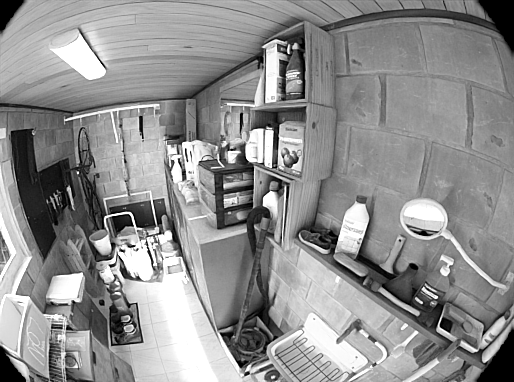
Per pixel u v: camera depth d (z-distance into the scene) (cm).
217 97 168.0
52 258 102.1
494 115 12.1
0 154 36.4
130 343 113.2
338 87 59.9
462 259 25.8
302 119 80.1
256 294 128.8
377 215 55.8
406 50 31.5
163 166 289.3
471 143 22.5
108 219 254.0
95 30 35.4
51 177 122.8
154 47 72.4
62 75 58.4
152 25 49.3
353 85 54.1
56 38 22.2
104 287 170.0
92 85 103.3
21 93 38.7
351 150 62.0
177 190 156.3
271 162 78.3
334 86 60.3
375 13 32.4
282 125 70.2
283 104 65.8
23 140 65.5
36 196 90.2
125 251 205.4
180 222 184.5
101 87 117.9
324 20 49.2
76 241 152.0
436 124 31.9
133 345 112.6
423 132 36.5
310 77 53.6
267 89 73.1
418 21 21.7
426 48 24.9
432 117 32.5
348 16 41.3
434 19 15.7
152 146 269.6
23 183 69.3
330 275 78.6
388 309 37.8
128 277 200.8
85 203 222.5
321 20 49.6
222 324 122.9
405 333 39.6
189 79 156.3
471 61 12.4
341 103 60.9
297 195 72.0
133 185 271.0
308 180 65.9
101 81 102.3
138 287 190.2
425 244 39.2
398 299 38.6
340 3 34.6
